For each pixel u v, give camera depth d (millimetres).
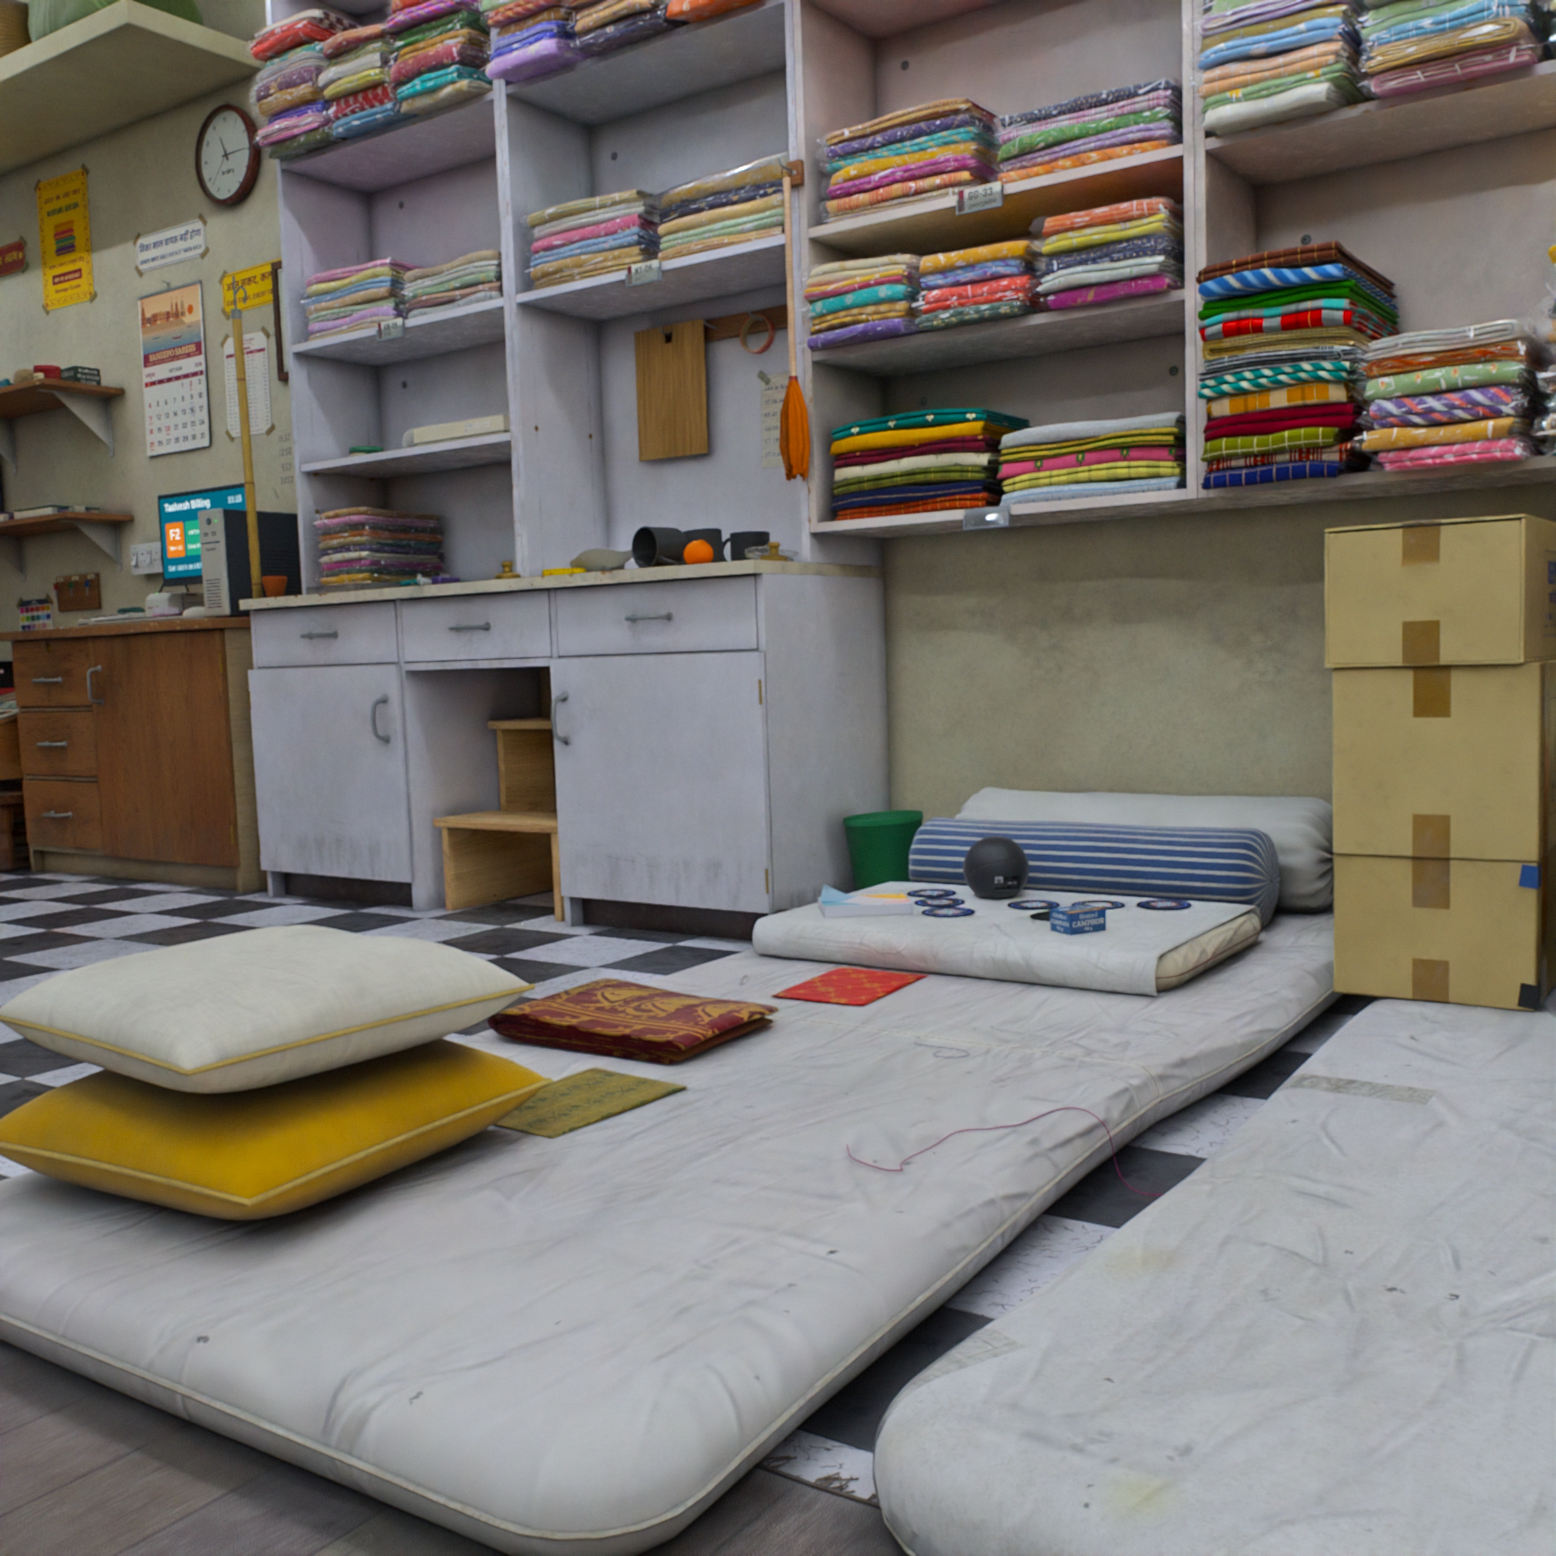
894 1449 994
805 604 3128
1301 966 2328
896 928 2409
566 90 3483
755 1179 1472
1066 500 2804
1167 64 2911
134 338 4892
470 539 4100
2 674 5378
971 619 3271
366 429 4213
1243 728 2956
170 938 3425
